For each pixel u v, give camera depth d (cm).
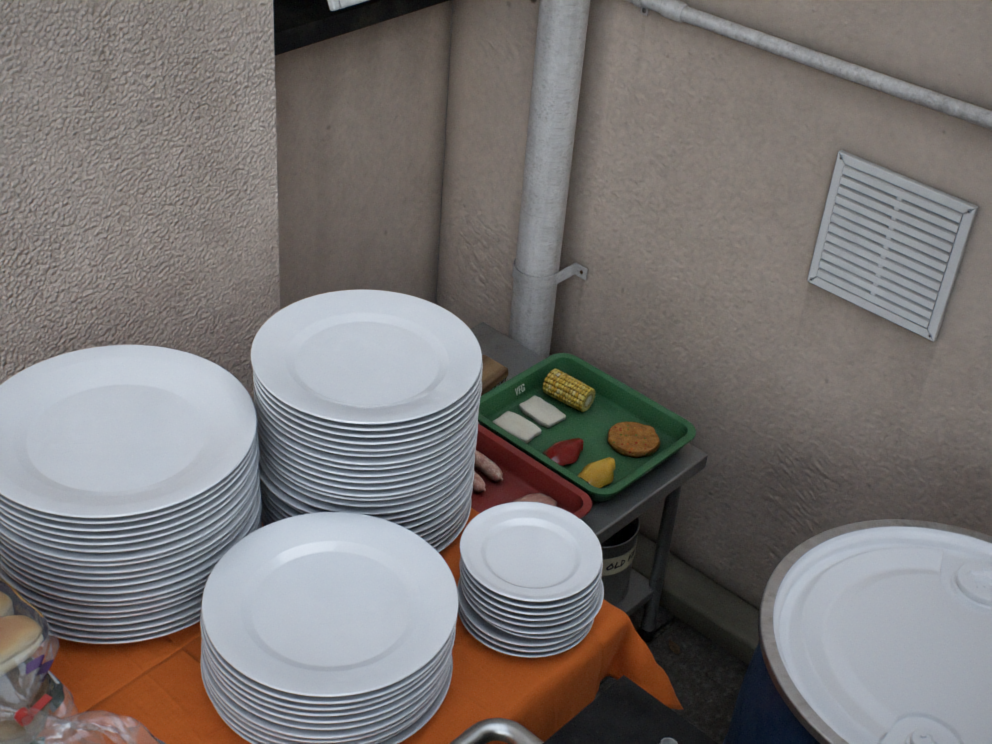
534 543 167.0
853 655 163.9
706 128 233.5
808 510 250.7
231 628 149.8
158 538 153.3
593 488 226.0
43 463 156.7
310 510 167.8
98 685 157.3
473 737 143.5
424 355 172.4
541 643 162.0
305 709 144.9
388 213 275.8
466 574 163.1
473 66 265.3
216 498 156.2
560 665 164.5
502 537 167.4
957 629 168.8
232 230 217.8
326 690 143.3
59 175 189.5
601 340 270.0
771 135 225.3
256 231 221.8
